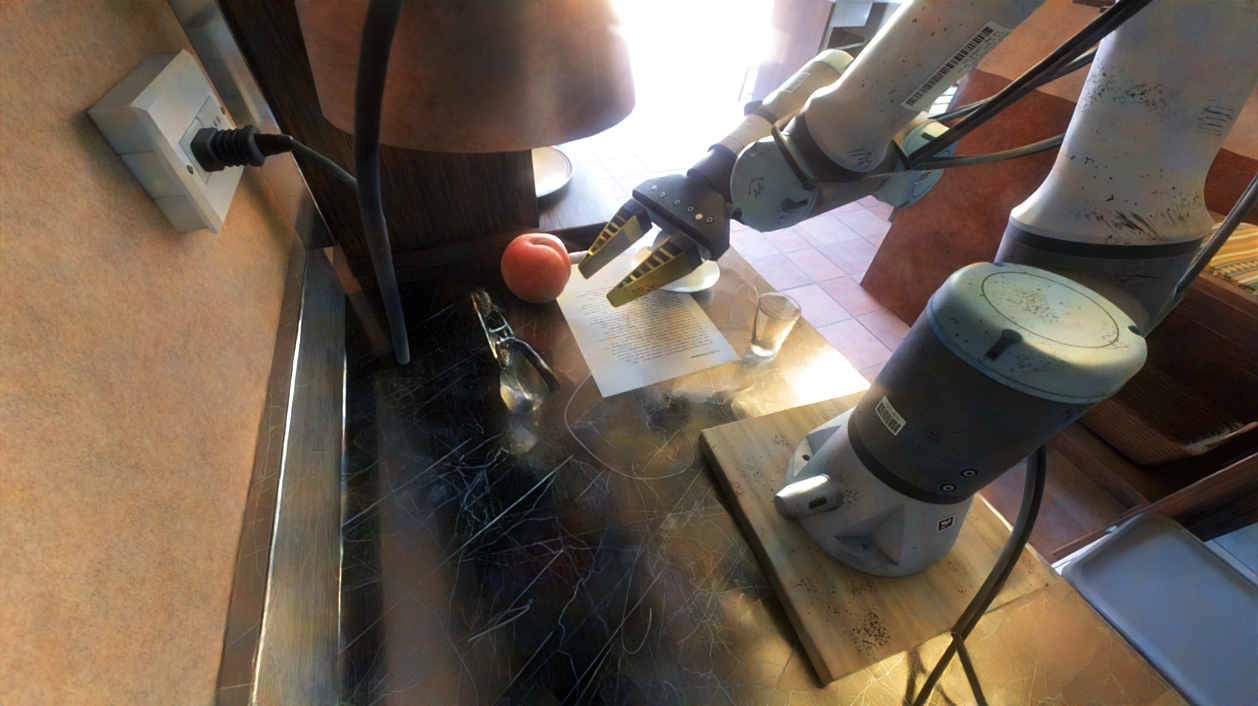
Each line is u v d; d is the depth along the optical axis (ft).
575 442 1.366
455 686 0.939
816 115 0.897
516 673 0.960
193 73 0.954
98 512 0.573
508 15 0.455
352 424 1.369
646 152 10.485
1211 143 0.728
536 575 1.098
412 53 0.453
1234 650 2.832
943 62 0.724
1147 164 0.758
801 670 0.990
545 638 1.008
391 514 1.184
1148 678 1.012
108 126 0.748
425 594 1.057
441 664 0.964
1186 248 0.788
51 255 0.603
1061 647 1.047
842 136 0.879
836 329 6.477
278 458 0.951
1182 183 0.759
